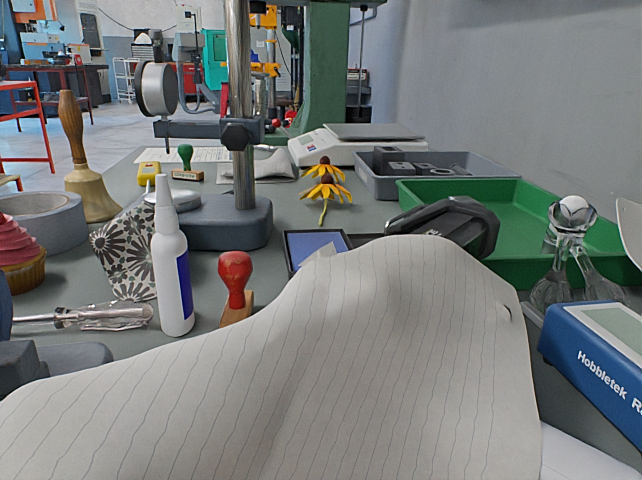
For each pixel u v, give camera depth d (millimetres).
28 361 227
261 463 175
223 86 7723
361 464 207
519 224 590
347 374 208
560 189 644
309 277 236
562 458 212
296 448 188
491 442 219
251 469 170
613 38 539
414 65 1281
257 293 413
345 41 1334
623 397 255
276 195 702
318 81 1369
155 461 143
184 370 169
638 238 394
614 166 542
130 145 5429
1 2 7586
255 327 191
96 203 578
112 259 404
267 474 177
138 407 153
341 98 1395
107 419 146
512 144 769
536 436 219
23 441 131
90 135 6010
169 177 789
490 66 841
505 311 277
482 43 870
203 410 162
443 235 307
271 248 509
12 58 7920
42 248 424
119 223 402
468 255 301
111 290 412
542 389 300
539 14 685
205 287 421
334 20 1309
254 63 4821
